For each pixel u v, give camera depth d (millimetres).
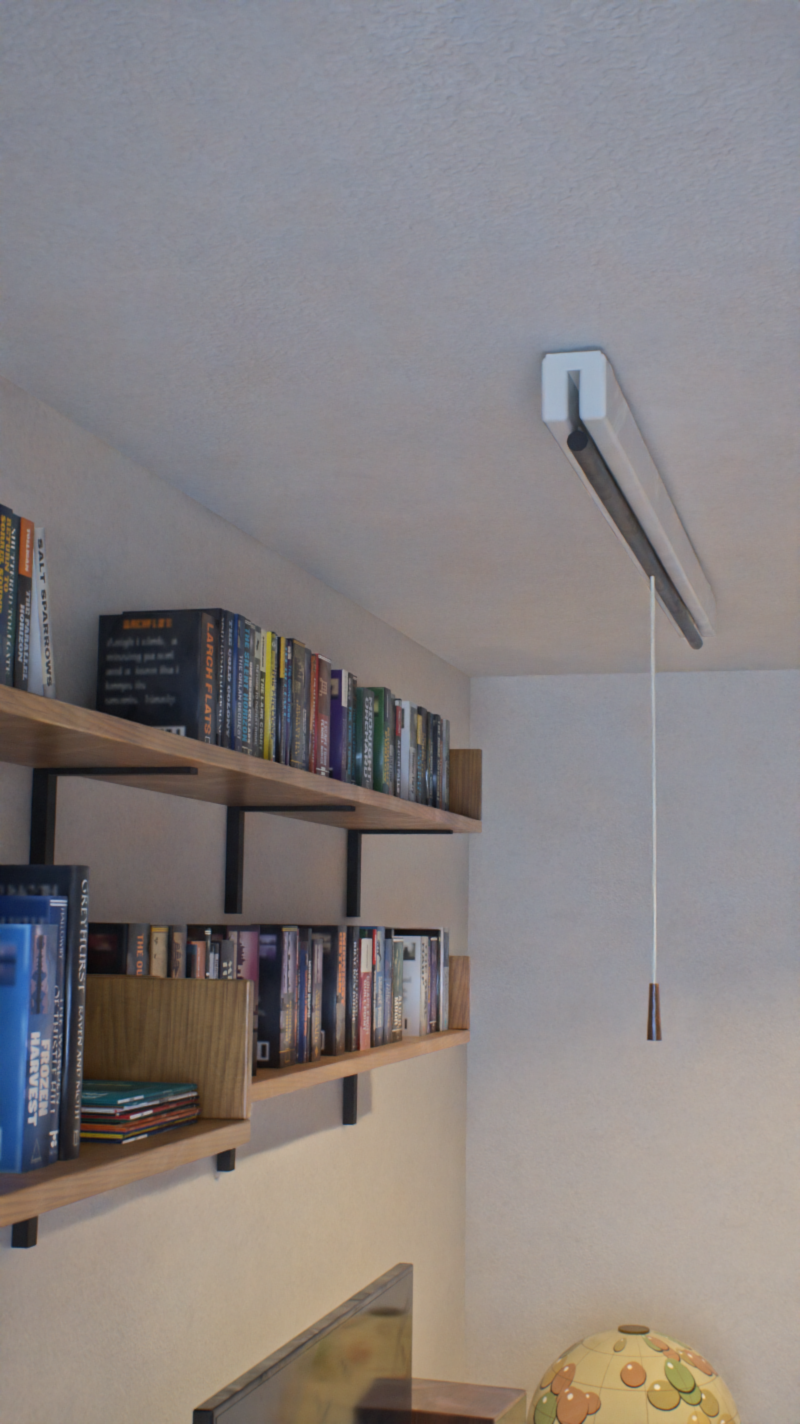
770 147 1393
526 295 1727
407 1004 3115
